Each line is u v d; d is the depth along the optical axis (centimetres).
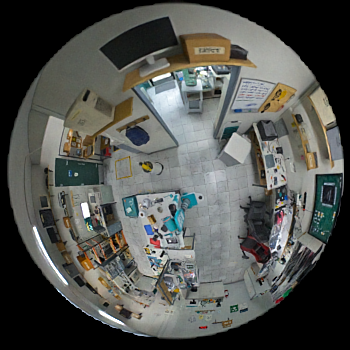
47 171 103.9
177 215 122.9
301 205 73.3
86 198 237.7
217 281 199.1
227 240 216.9
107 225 249.7
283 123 104.2
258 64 30.4
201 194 224.4
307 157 54.3
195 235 241.3
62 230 113.9
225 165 233.7
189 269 154.0
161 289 95.2
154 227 177.3
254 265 160.7
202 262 227.3
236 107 108.1
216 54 26.1
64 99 34.3
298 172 88.1
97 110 56.7
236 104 101.2
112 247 229.2
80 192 220.8
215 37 14.8
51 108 28.9
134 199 203.8
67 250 95.6
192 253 166.0
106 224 257.3
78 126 61.1
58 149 149.2
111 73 40.9
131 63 32.8
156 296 166.5
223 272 202.7
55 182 134.9
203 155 248.8
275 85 45.2
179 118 269.6
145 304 113.1
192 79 141.9
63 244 86.4
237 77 55.6
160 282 103.1
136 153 298.2
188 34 18.7
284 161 128.9
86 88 39.1
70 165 195.4
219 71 141.9
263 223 144.5
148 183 282.4
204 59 31.4
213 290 155.8
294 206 88.1
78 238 155.3
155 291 184.6
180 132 266.6
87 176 260.6
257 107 99.5
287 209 115.8
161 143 225.3
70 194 181.5
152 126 144.7
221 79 191.1
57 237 86.3
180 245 171.7
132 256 291.7
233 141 151.8
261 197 201.7
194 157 254.2
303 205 65.8
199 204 244.8
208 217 236.7
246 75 50.1
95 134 86.0
